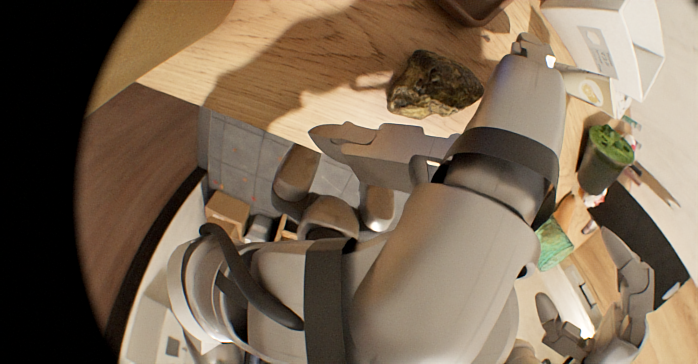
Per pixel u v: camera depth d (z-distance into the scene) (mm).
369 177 102
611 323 92
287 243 66
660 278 192
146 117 203
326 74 141
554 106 54
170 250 487
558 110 54
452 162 68
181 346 304
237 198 1056
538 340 2003
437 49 145
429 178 103
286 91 139
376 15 114
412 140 87
